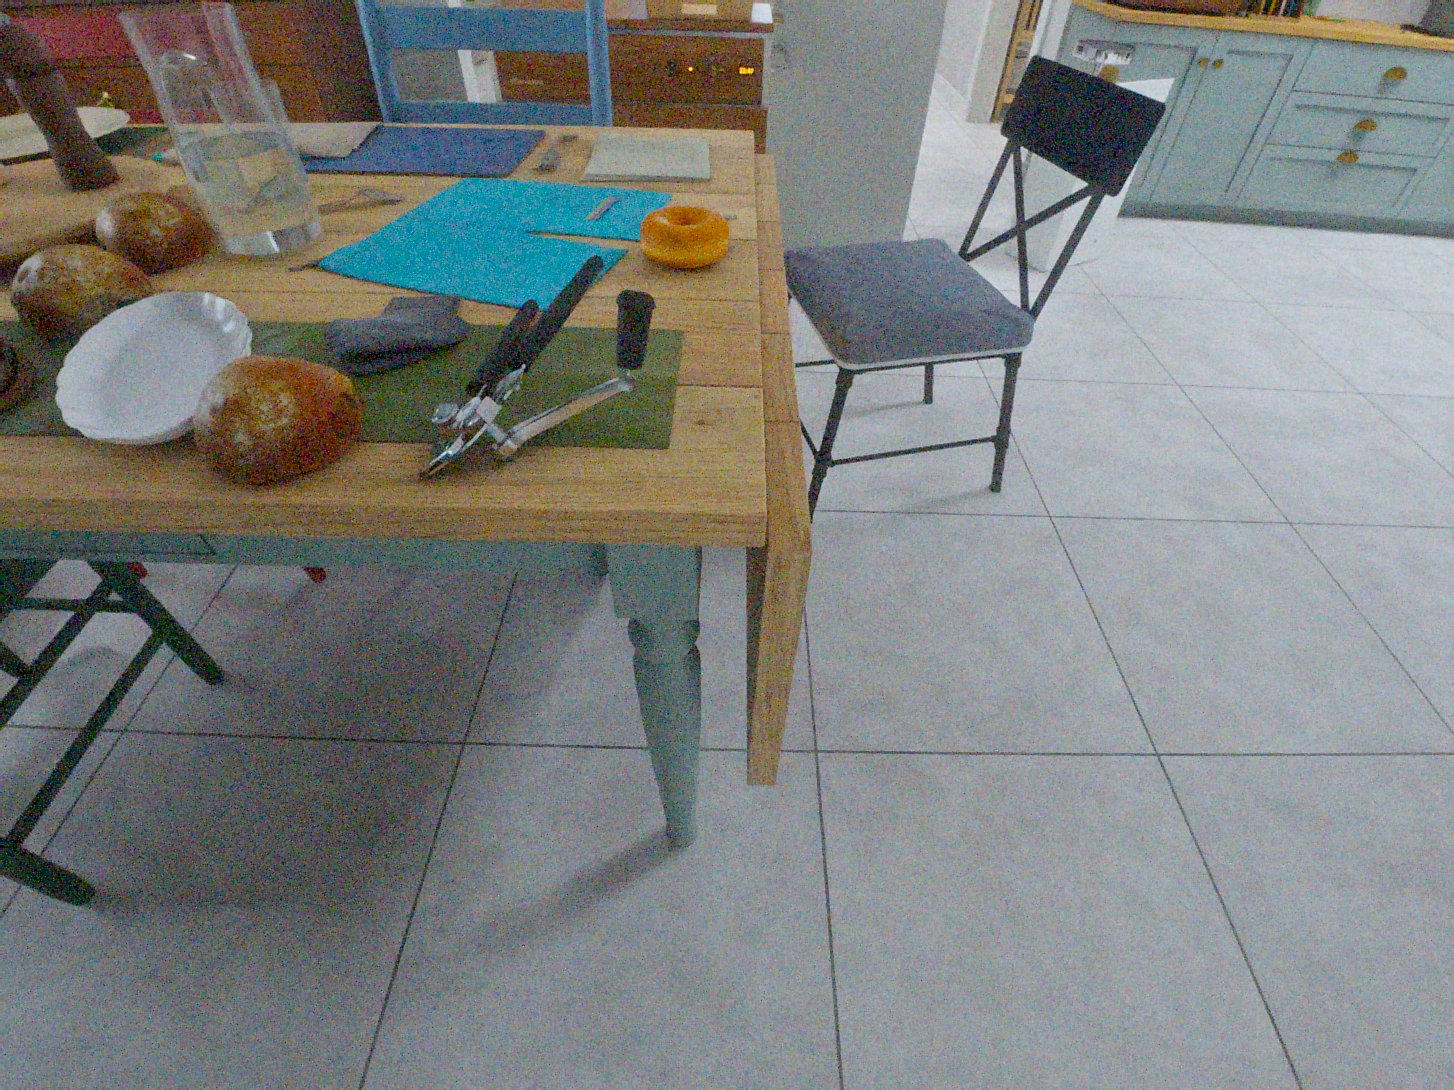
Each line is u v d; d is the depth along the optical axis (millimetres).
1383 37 2423
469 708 1166
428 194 824
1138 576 1432
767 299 716
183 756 1084
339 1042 825
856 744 1140
